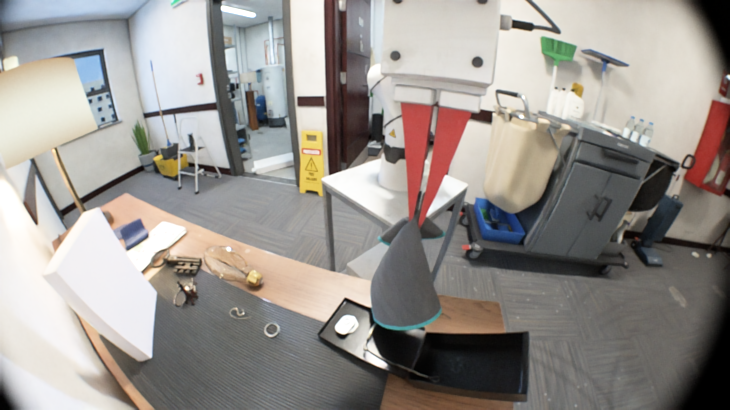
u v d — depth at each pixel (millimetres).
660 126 765
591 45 844
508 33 1077
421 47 102
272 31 3910
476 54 90
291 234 1629
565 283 1046
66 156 1580
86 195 1929
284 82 4451
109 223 424
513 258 1325
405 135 152
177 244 402
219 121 2210
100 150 2079
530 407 509
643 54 635
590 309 824
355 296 321
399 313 200
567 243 995
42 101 182
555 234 1003
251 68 4807
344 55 1669
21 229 177
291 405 176
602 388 424
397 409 175
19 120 145
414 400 182
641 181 647
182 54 1927
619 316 697
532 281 1122
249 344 238
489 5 75
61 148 1492
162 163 2321
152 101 2468
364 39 2040
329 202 794
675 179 741
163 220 474
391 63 114
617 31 683
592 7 703
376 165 861
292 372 211
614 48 757
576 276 1071
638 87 770
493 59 87
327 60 1573
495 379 153
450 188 695
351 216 1839
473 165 1632
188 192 2194
